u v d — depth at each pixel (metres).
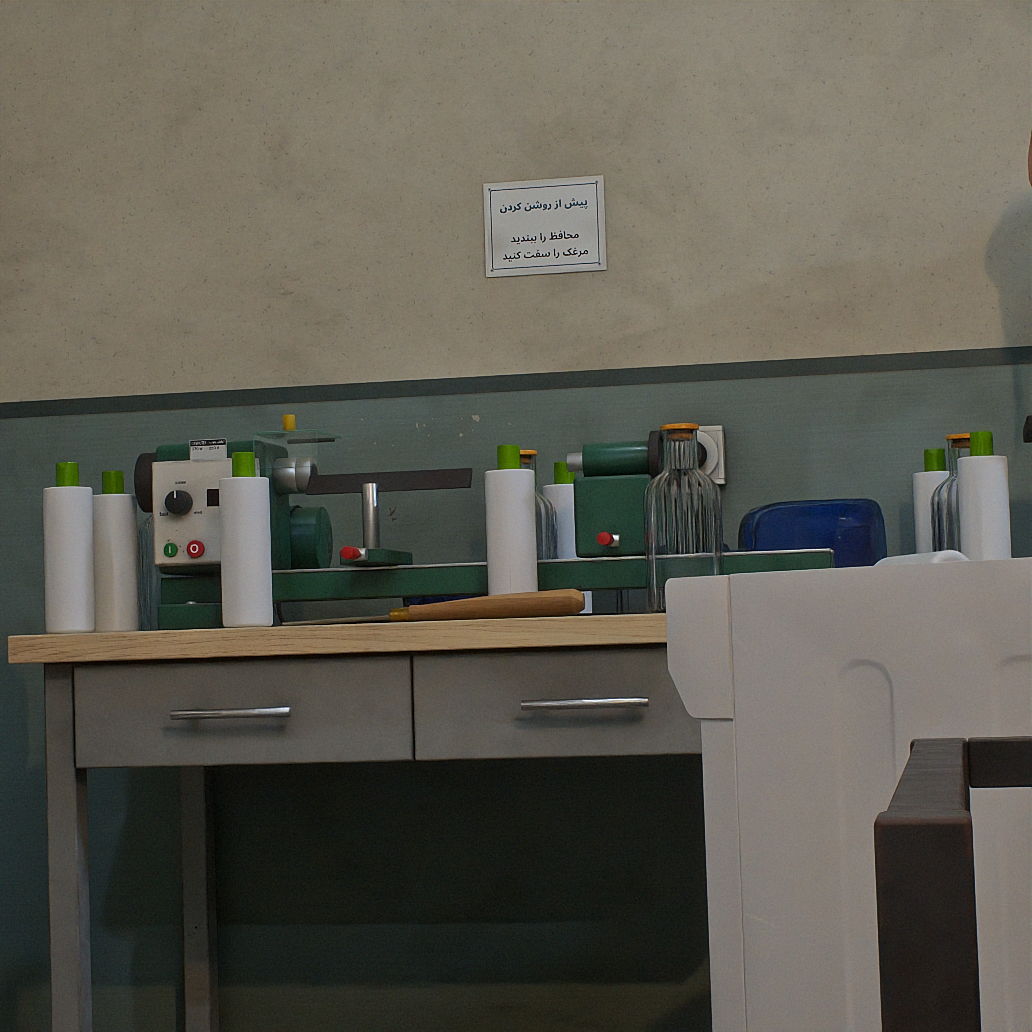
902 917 0.827
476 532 3.390
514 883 3.353
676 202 3.357
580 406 3.369
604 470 2.943
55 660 2.849
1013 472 3.246
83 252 3.528
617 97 3.381
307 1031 3.401
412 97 3.441
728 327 3.333
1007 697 1.894
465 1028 3.357
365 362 3.434
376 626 2.773
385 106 3.448
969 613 1.914
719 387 3.332
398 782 3.394
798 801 2.015
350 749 2.794
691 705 2.084
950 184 3.283
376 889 3.392
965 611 1.916
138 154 3.519
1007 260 3.262
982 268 3.269
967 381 3.265
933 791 0.961
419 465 3.411
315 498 3.439
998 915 1.891
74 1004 2.864
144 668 2.849
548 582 2.924
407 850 3.386
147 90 3.521
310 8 3.478
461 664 2.773
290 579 2.989
